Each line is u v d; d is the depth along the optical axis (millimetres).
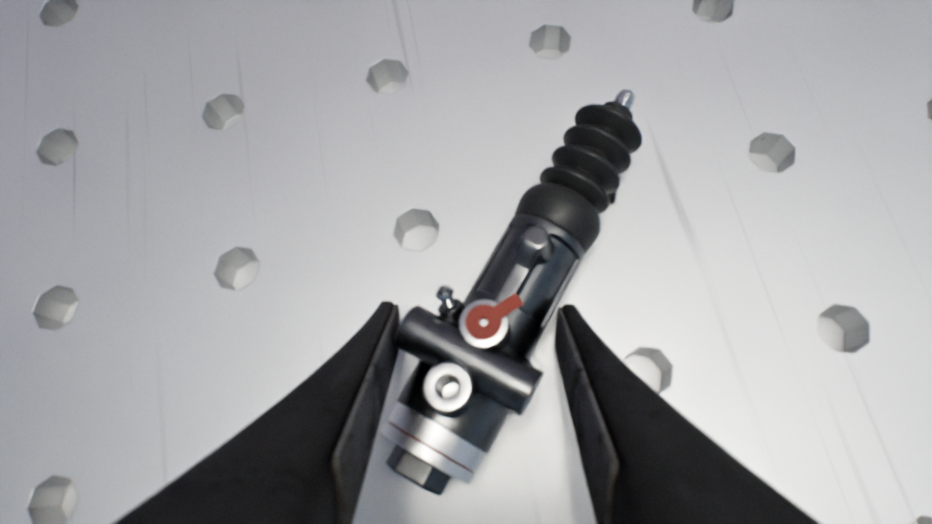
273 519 73
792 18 184
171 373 162
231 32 195
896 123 171
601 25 187
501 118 179
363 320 163
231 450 85
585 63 183
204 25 196
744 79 178
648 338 157
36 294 171
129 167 182
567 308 145
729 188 168
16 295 171
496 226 169
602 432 94
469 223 170
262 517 73
